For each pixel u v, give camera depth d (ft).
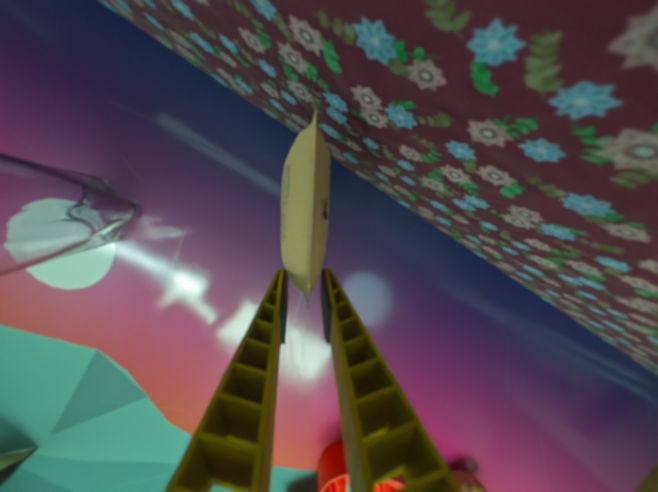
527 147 0.315
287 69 0.481
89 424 0.939
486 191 0.477
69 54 0.765
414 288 0.974
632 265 0.426
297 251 0.387
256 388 0.256
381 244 0.937
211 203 0.863
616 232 0.369
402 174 0.644
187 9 0.487
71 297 0.868
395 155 0.562
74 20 0.754
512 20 0.200
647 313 0.573
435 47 0.260
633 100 0.203
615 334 0.899
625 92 0.201
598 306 0.722
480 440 1.105
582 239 0.440
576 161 0.292
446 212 0.722
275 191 0.876
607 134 0.241
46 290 0.858
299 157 0.368
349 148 0.691
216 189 0.858
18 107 0.773
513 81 0.246
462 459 1.112
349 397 0.223
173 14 0.544
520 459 1.140
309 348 0.972
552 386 1.097
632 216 0.322
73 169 0.811
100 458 0.963
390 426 0.249
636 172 0.261
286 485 1.052
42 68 0.764
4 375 0.886
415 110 0.374
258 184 0.868
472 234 0.774
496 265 0.960
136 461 0.977
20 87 0.766
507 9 0.195
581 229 0.414
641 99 0.199
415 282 0.971
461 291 0.993
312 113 0.611
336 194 0.896
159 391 0.945
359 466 0.185
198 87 0.809
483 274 0.991
